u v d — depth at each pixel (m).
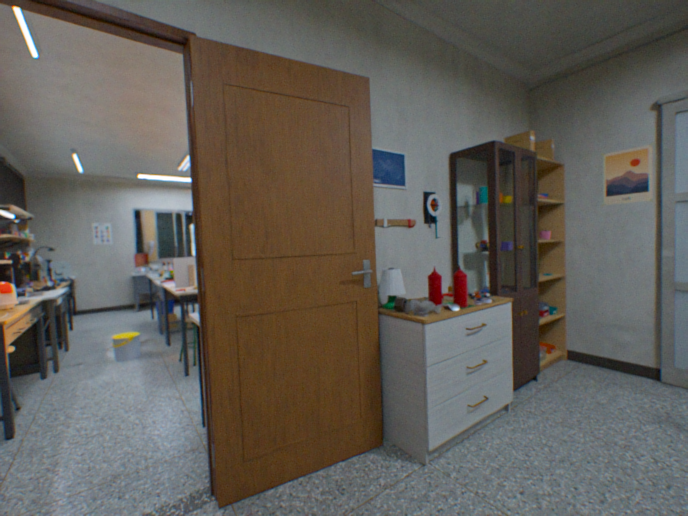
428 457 1.699
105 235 6.470
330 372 1.654
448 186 2.419
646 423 1.933
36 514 1.435
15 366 2.943
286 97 1.516
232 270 1.421
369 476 1.586
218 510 1.416
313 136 1.583
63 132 4.027
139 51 2.478
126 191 6.664
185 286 3.331
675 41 2.298
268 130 1.481
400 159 2.114
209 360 1.387
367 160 1.728
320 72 1.593
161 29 1.313
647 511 1.322
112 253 6.542
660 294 2.440
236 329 1.435
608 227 2.672
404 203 2.151
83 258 6.276
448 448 1.776
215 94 1.374
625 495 1.407
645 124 2.451
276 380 1.524
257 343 1.479
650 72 2.412
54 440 2.010
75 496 1.533
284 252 1.528
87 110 3.446
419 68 2.217
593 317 2.793
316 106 1.587
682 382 2.343
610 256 2.672
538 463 1.629
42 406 2.476
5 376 2.020
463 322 1.779
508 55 2.736
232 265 1.421
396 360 1.777
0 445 1.979
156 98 3.242
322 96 1.600
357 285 1.717
